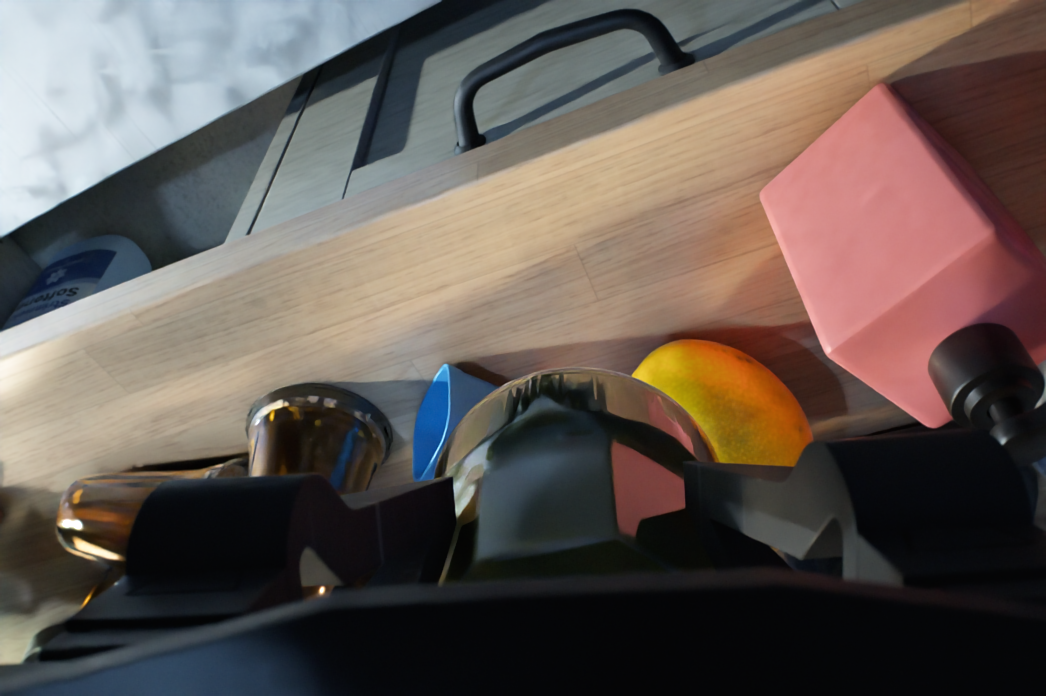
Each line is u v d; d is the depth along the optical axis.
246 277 0.450
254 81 0.576
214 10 0.542
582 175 0.406
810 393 0.514
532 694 0.050
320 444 0.485
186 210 0.916
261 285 0.454
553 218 0.423
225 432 0.538
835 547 0.102
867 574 0.085
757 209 0.420
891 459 0.090
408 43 0.695
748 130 0.390
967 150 0.397
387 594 0.052
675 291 0.457
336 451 0.488
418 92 0.604
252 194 0.570
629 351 0.488
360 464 0.500
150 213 0.918
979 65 0.367
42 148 0.611
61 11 0.540
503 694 0.051
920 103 0.380
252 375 0.502
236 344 0.484
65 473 0.568
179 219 0.924
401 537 0.132
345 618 0.050
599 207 0.419
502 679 0.050
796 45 0.376
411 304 0.463
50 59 0.563
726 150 0.397
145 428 0.535
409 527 0.136
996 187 0.411
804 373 0.502
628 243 0.434
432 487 0.151
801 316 0.470
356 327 0.475
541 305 0.464
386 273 0.448
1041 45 0.360
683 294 0.458
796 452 0.423
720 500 0.139
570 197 0.415
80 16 0.543
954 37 0.358
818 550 0.102
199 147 0.862
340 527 0.107
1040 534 0.083
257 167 0.879
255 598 0.083
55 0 0.535
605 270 0.447
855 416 0.528
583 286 0.454
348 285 0.454
